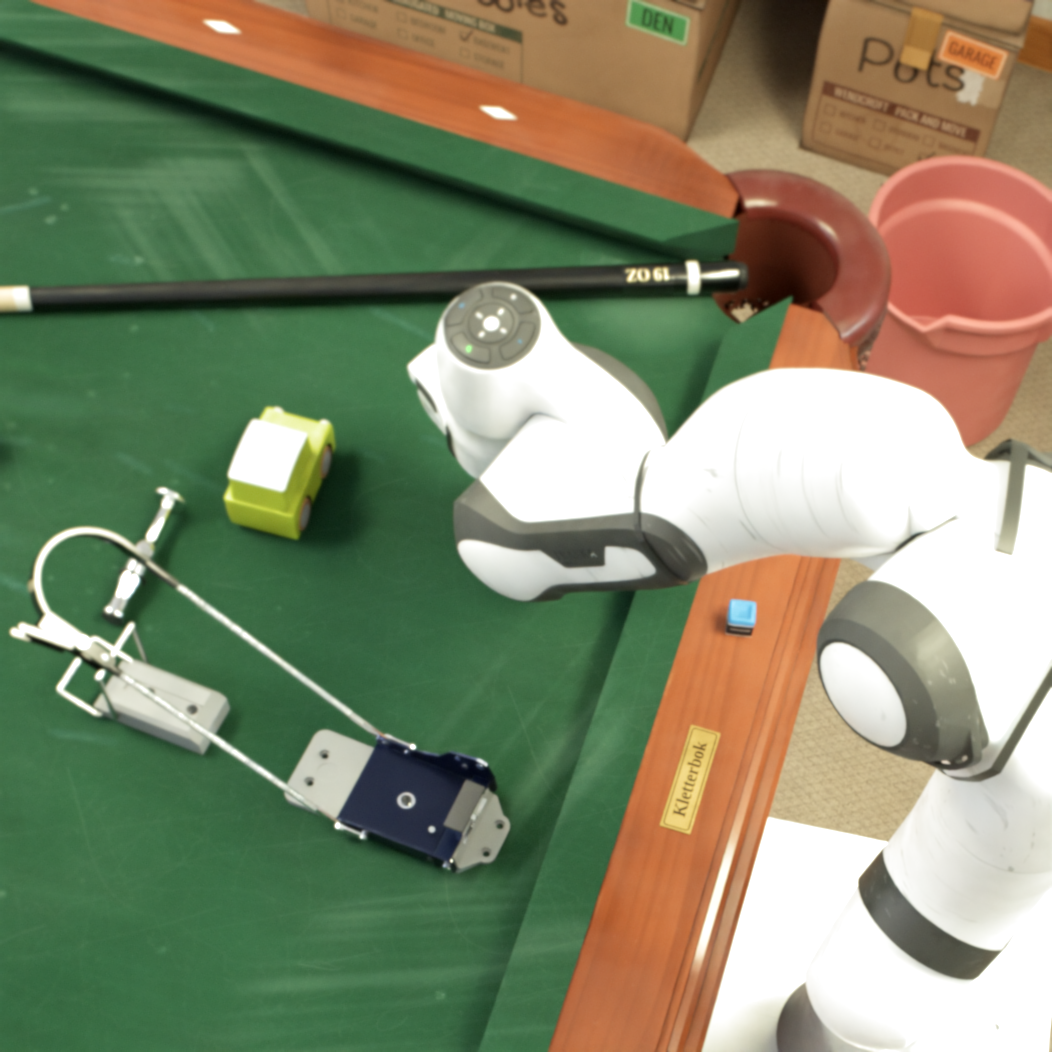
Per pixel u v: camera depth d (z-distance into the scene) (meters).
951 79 2.485
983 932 1.070
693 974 1.250
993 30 2.414
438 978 1.254
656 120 2.601
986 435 2.483
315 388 1.441
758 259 1.606
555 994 1.219
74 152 1.498
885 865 1.095
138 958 1.224
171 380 1.421
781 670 1.364
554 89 2.595
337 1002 1.235
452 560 1.395
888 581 0.860
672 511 0.974
